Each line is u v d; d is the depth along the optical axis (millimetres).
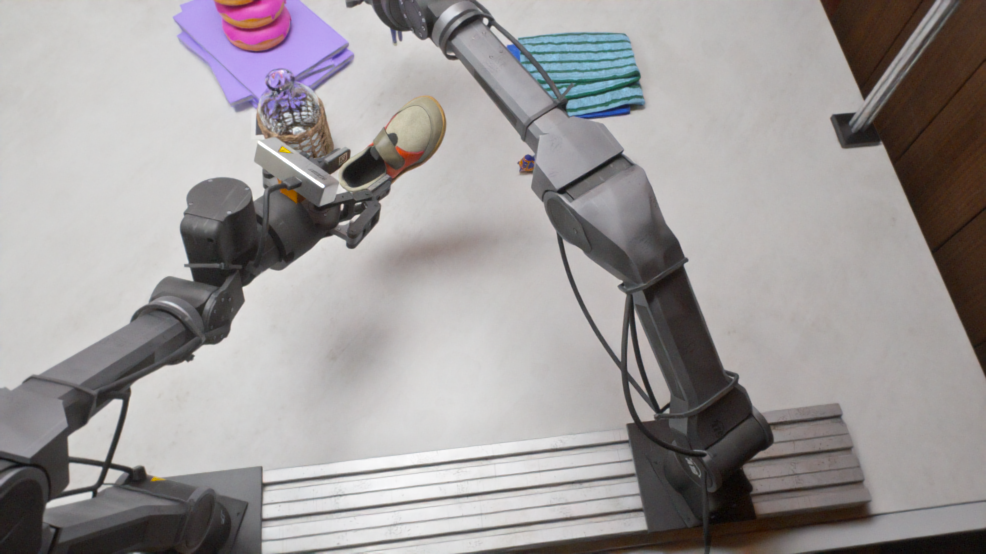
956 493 908
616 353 975
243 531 817
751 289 1024
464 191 1081
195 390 934
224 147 1101
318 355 960
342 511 842
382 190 838
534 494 851
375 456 904
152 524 635
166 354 607
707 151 1128
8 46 1174
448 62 1190
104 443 900
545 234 1053
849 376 972
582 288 1016
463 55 731
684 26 1242
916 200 1338
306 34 1157
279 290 1000
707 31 1239
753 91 1184
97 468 887
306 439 911
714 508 775
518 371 960
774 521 886
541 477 860
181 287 666
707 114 1160
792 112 1167
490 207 1070
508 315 995
